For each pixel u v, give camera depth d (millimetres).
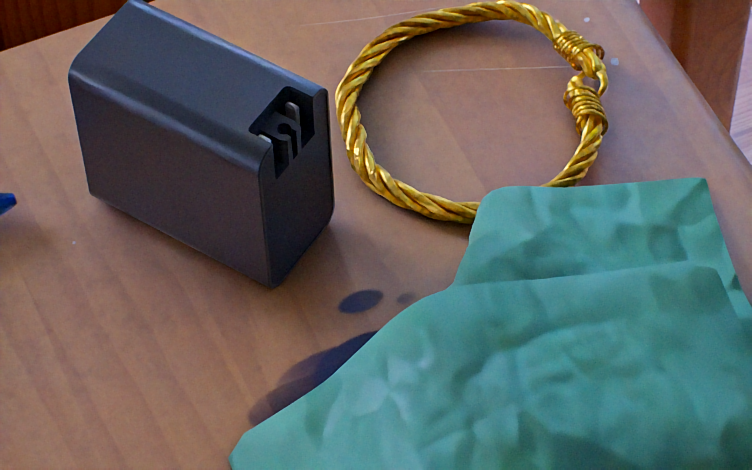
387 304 601
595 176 627
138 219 615
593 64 637
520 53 655
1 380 589
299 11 666
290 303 602
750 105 1623
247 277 608
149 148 584
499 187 625
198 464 572
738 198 621
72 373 590
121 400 584
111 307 602
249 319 599
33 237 617
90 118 590
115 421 581
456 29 661
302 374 587
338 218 619
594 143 624
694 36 1436
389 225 617
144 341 596
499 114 641
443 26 657
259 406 583
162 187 594
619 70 650
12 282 608
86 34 662
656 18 1452
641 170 628
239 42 659
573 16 663
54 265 611
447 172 628
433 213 616
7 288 607
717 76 1481
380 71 651
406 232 616
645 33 659
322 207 609
